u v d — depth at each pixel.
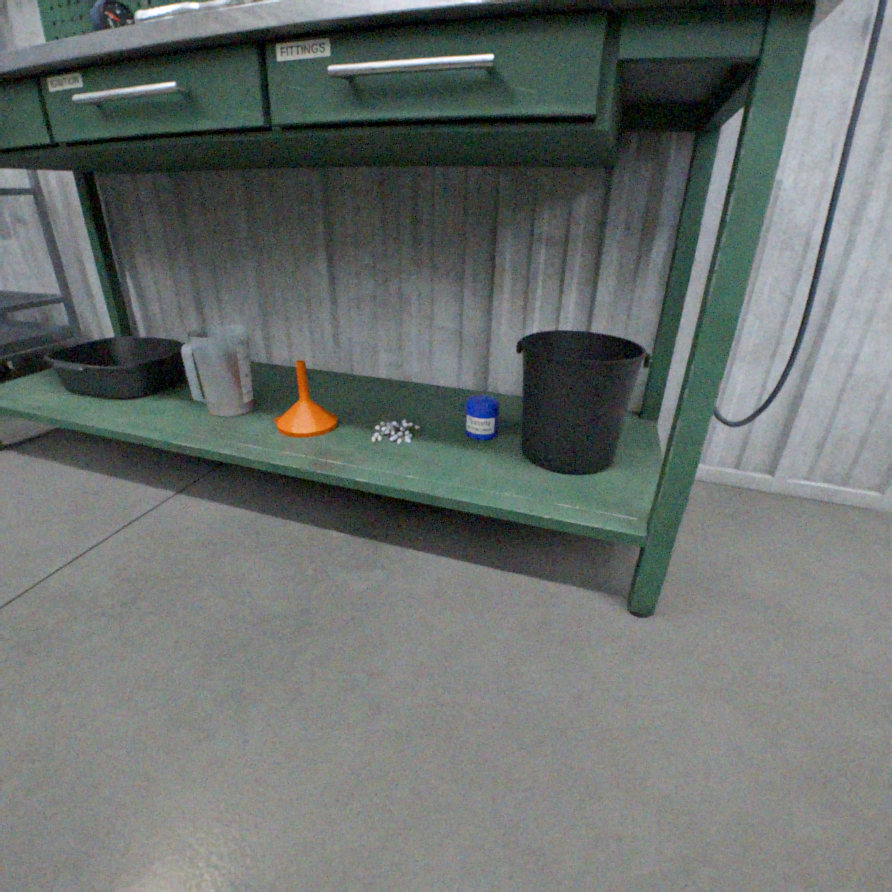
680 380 1.233
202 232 1.477
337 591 0.903
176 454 1.375
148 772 0.594
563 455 0.936
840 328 1.053
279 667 0.748
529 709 0.695
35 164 1.044
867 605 0.889
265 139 0.727
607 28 0.537
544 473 0.961
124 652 0.759
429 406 1.267
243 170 1.344
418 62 0.563
